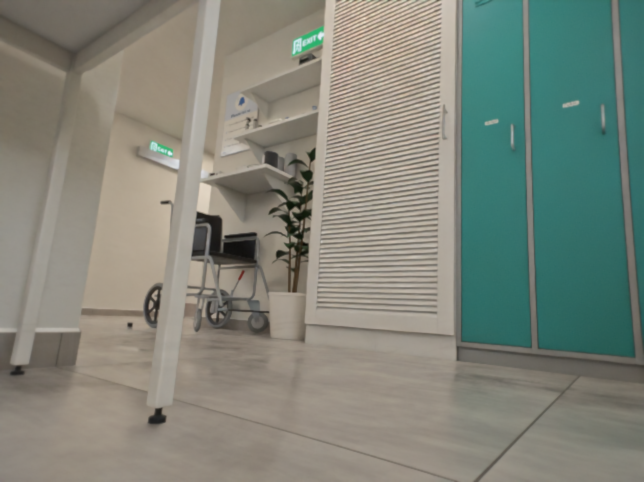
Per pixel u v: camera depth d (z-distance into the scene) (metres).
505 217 1.640
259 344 1.867
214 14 0.642
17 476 0.357
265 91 3.176
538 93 1.655
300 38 3.210
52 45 0.905
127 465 0.390
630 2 1.526
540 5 1.717
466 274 1.690
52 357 0.936
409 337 1.786
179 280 0.562
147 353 1.284
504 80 1.747
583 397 0.959
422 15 2.036
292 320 2.325
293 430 0.531
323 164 2.240
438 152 1.847
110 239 4.933
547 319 1.490
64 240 0.976
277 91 3.165
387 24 2.159
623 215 1.493
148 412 0.582
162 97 4.666
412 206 1.883
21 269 0.904
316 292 2.108
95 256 4.782
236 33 3.515
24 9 0.811
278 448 0.459
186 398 0.682
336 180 2.169
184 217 0.574
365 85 2.170
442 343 1.697
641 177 1.406
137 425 0.518
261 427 0.537
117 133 5.081
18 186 0.909
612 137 1.477
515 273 1.580
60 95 0.989
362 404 0.714
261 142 3.174
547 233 1.541
